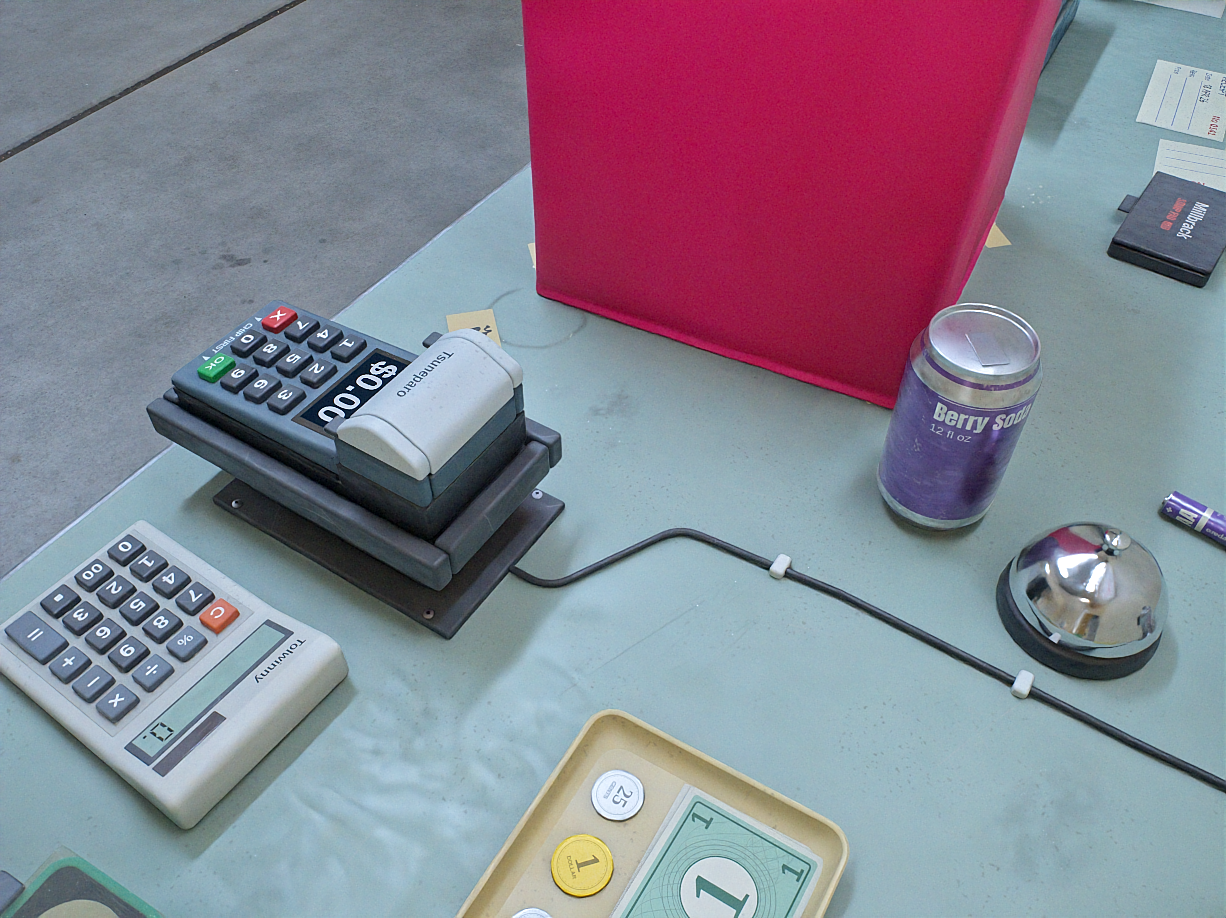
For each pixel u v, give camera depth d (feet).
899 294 1.974
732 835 1.556
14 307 6.307
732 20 1.771
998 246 2.568
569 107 2.031
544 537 1.956
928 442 1.795
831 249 1.978
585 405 2.192
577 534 1.961
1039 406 2.193
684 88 1.894
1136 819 1.592
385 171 7.309
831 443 2.120
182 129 7.680
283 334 1.925
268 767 1.647
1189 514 1.947
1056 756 1.662
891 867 1.543
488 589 1.855
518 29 8.757
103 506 2.004
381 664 1.772
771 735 1.686
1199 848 1.562
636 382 2.239
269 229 6.846
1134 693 1.738
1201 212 2.577
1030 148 2.870
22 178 7.244
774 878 1.512
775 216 1.997
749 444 2.118
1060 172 2.790
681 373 2.259
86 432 5.606
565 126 2.073
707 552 1.934
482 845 1.564
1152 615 1.699
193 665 1.705
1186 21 3.389
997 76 1.643
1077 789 1.625
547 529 1.969
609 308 2.367
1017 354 1.717
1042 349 2.314
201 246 6.721
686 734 1.687
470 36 8.671
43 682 1.693
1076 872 1.538
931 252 1.892
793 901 1.489
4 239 6.768
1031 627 1.771
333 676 1.706
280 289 6.427
